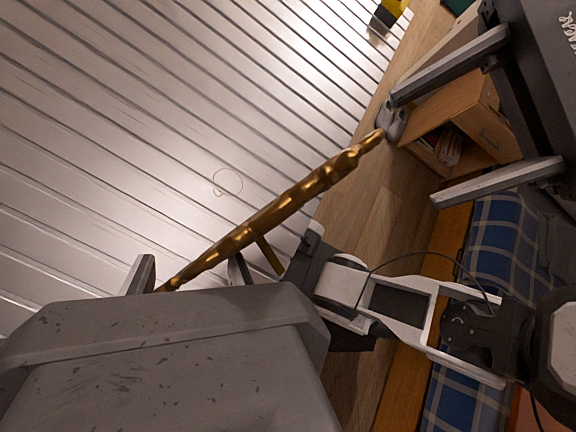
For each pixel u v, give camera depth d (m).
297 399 0.070
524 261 1.211
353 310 0.679
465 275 1.218
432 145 1.668
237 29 0.551
